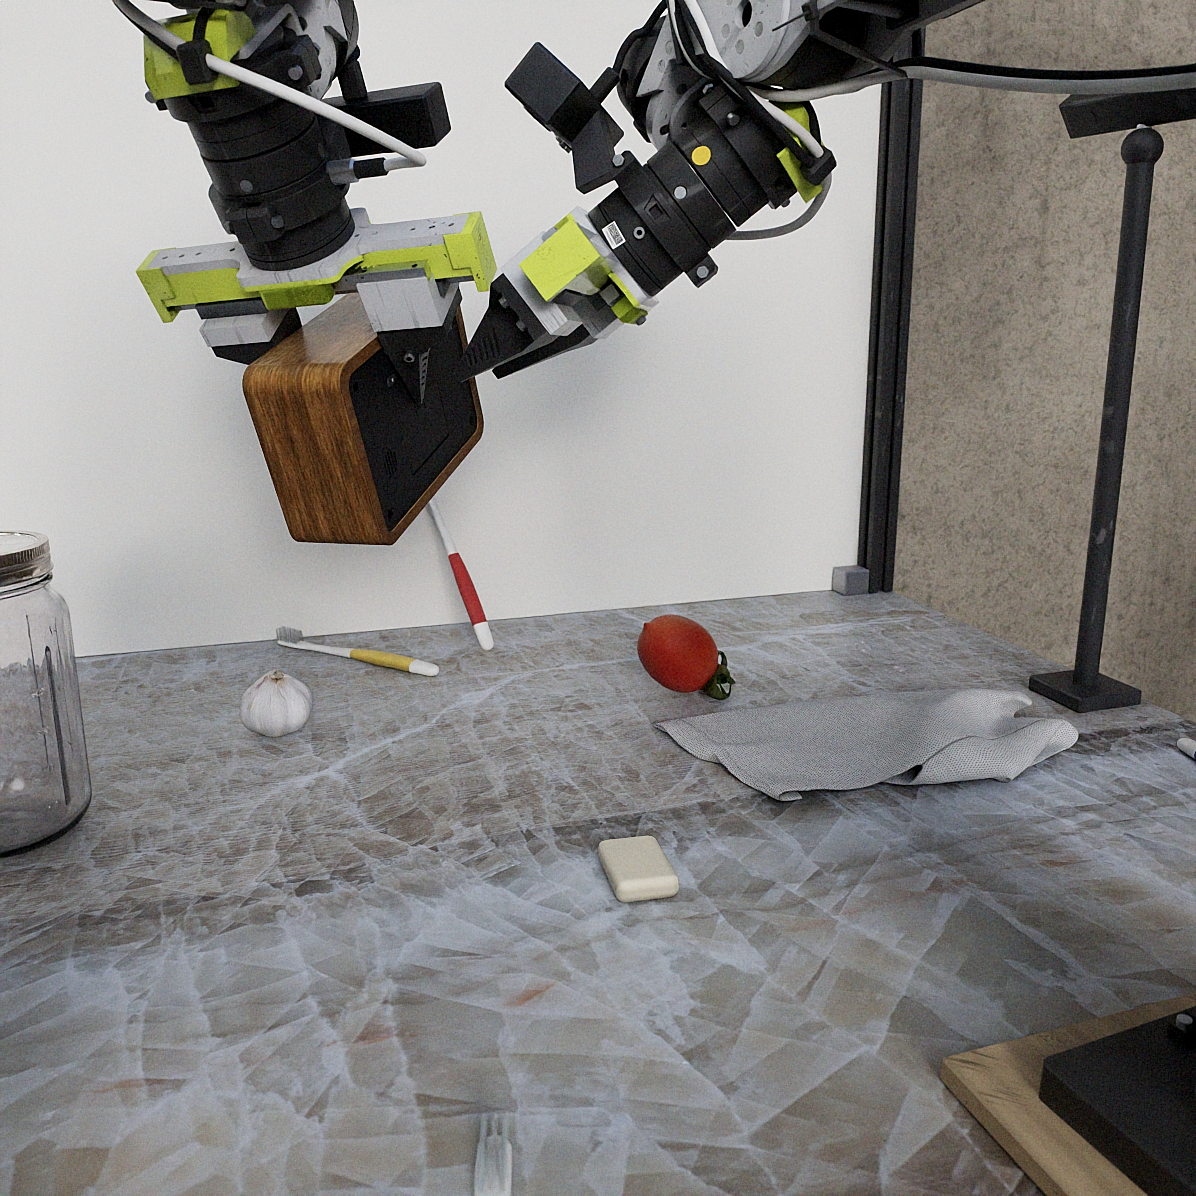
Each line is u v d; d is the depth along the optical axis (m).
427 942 0.514
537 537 1.054
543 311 0.511
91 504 0.925
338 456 0.547
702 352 1.058
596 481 1.058
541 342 0.533
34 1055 0.432
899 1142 0.385
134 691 0.864
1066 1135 0.370
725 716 0.796
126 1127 0.393
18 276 0.866
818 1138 0.387
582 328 0.615
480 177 0.956
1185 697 1.456
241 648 0.976
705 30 0.492
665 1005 0.465
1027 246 1.219
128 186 0.874
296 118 0.475
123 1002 0.467
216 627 0.982
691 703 0.830
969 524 1.288
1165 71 0.391
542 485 1.042
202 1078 0.420
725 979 0.483
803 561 1.149
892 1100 0.406
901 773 0.694
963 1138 0.386
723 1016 0.457
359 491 0.556
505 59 0.937
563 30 0.946
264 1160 0.378
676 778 0.696
